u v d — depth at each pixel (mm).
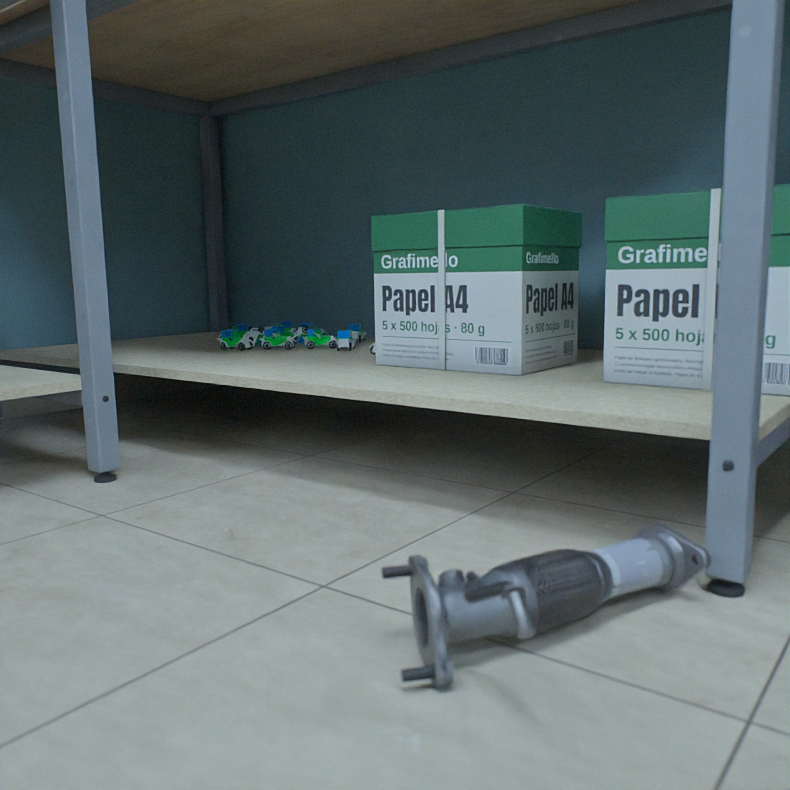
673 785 517
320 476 1325
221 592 844
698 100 1499
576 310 1400
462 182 1848
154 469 1392
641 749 556
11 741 577
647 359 1114
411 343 1372
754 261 747
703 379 1066
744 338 762
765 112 724
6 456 1513
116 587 863
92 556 960
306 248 2191
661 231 1074
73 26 1190
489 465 1383
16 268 1908
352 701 624
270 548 979
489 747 561
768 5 711
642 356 1118
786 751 551
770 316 1007
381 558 938
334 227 2116
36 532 1055
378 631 746
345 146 2054
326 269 2155
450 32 1639
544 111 1696
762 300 763
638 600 807
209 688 648
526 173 1743
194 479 1319
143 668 682
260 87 2090
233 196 2348
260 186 2270
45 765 548
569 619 717
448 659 638
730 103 741
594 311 1688
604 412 916
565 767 537
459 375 1268
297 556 949
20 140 1890
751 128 733
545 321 1301
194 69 1899
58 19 1187
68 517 1119
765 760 541
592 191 1654
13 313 1911
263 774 535
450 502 1163
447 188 1876
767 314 1009
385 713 607
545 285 1290
